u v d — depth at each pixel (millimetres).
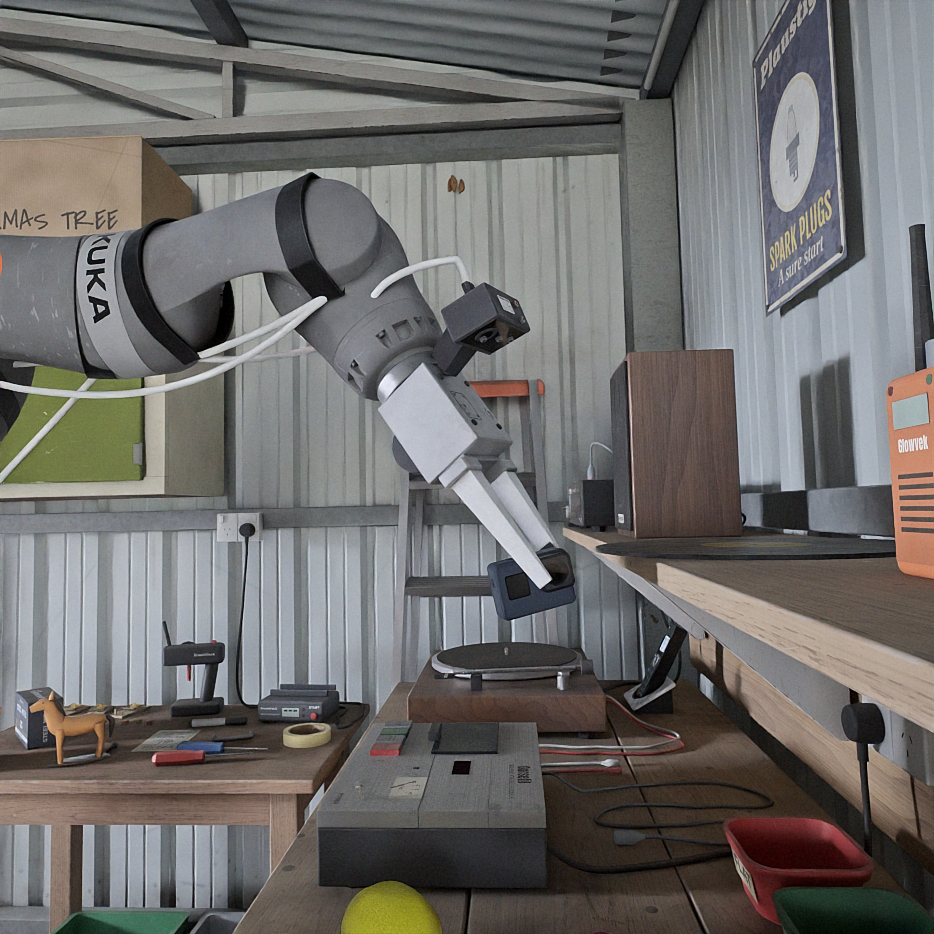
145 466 1665
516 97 1995
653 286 1914
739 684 1281
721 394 966
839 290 1009
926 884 830
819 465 1102
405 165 2117
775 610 308
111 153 1748
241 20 2094
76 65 2196
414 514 1972
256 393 2093
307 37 2120
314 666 2029
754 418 1375
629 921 675
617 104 1977
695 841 821
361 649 2025
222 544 2068
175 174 1938
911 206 824
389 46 2100
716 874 757
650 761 1096
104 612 2095
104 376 682
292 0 1966
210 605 2059
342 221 603
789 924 559
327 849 730
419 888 742
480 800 749
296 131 2030
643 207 1930
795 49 1073
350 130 2031
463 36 2003
